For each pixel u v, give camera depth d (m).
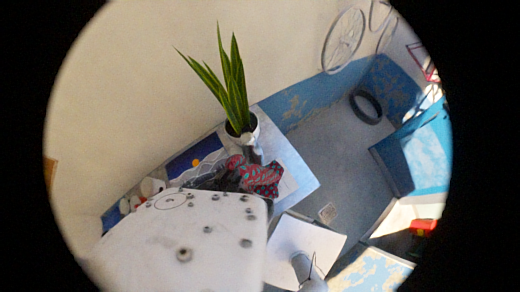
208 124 0.630
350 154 1.249
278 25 0.320
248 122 0.467
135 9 0.097
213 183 0.130
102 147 0.311
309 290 0.214
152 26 0.162
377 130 1.257
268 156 0.553
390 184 0.936
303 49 0.472
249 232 0.052
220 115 0.623
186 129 0.568
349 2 0.221
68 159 0.187
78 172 0.257
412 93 0.650
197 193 0.091
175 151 0.650
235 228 0.054
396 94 0.918
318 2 0.239
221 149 0.603
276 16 0.283
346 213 1.028
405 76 0.640
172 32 0.208
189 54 0.295
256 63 0.452
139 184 0.625
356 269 0.538
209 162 0.589
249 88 0.564
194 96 0.444
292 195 0.476
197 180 0.566
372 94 1.353
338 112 1.473
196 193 0.091
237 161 0.219
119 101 0.259
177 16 0.176
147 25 0.152
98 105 0.208
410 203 0.634
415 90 0.584
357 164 1.186
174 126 0.507
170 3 0.135
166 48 0.238
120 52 0.159
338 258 0.845
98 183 0.399
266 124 0.612
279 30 0.342
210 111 0.562
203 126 0.621
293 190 0.482
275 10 0.259
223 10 0.215
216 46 0.316
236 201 0.079
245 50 0.376
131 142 0.410
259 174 0.260
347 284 0.453
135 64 0.216
